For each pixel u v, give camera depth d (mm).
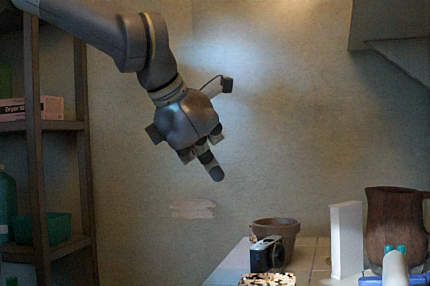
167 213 1377
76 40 1414
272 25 1273
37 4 675
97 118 1438
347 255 880
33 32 1171
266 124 1286
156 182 1385
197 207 1349
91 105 1443
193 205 1352
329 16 1228
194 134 671
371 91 1202
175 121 668
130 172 1409
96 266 1436
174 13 1356
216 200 1333
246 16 1294
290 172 1270
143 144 1394
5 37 1540
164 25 617
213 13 1321
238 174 1312
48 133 1493
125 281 1425
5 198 1328
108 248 1439
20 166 1530
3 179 1332
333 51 1228
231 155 1317
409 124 1176
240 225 1314
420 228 841
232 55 1308
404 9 794
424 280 726
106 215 1437
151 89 663
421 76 1042
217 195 1331
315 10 1238
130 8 1397
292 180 1269
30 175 1175
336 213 871
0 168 1353
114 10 627
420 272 846
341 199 1232
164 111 677
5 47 1540
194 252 1356
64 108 1473
